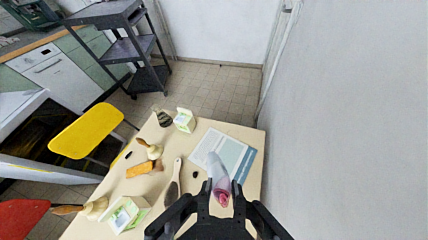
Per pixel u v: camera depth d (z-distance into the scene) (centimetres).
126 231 41.0
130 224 40.4
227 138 63.3
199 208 12.3
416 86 12.6
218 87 200.2
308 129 31.1
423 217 10.4
